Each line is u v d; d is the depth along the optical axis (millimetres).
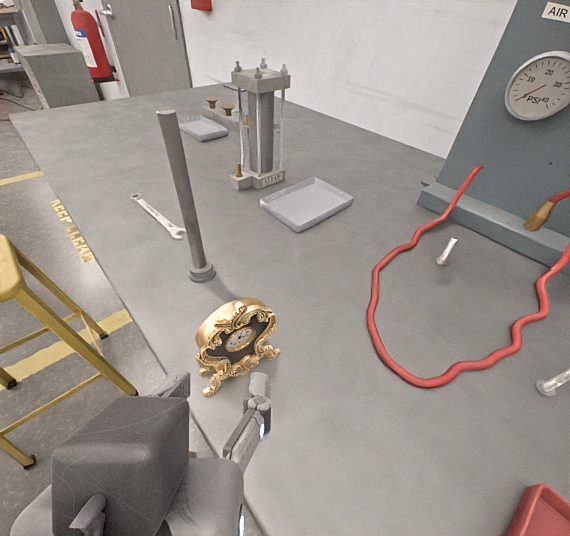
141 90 1897
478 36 559
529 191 440
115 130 731
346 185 574
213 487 77
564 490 231
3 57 4385
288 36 880
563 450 252
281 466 235
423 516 217
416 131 722
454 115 646
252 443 120
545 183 422
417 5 609
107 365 982
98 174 567
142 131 733
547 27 353
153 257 405
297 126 803
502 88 411
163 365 293
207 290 366
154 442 64
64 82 2386
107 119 784
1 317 1368
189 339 315
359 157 672
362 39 722
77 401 1113
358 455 243
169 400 82
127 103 889
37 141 664
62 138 682
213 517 69
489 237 465
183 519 68
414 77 672
